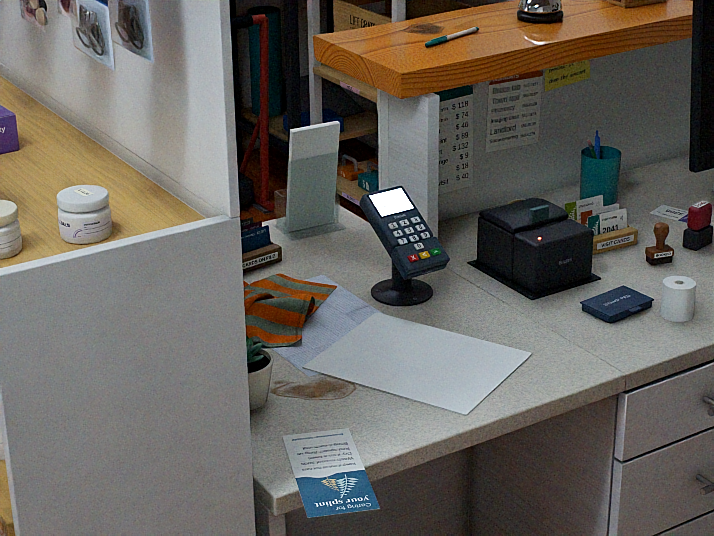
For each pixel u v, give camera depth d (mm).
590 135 2880
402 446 2019
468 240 2659
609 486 2301
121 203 1822
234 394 1813
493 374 2197
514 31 2682
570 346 2281
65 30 2033
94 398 1705
